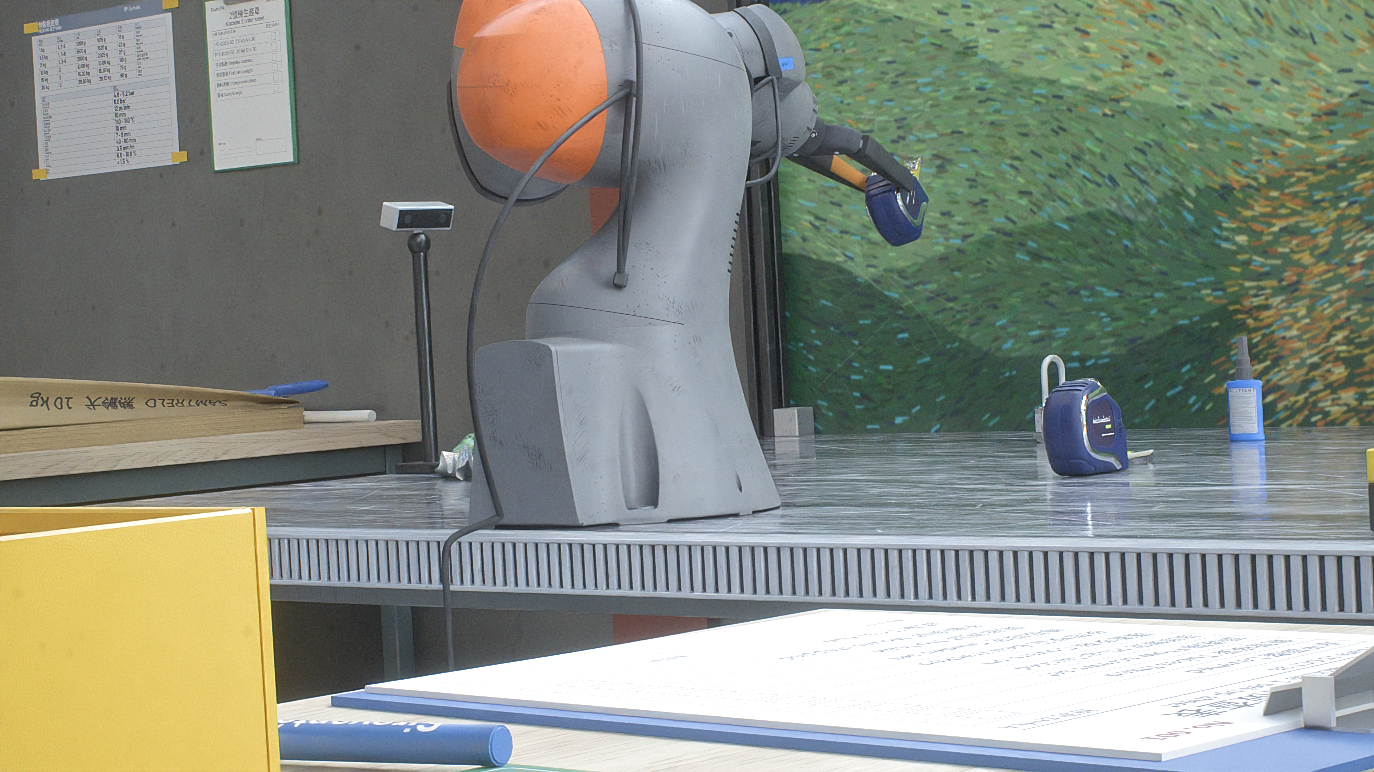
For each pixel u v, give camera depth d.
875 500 2.502
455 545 2.389
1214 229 3.437
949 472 2.848
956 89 3.675
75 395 4.472
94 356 5.495
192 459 4.532
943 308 3.707
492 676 0.901
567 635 4.718
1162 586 1.940
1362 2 3.292
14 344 5.660
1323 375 3.352
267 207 5.145
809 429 3.848
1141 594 1.955
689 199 2.426
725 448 2.416
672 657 0.925
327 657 5.106
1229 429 3.390
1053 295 3.594
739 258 4.435
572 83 2.387
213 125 5.218
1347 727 0.710
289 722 0.769
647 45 2.404
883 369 3.776
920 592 2.075
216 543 0.635
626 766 0.739
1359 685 0.761
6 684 0.590
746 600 2.237
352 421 4.943
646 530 2.298
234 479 4.631
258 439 4.631
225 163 5.202
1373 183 3.296
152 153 5.346
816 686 0.836
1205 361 3.456
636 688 0.853
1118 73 3.514
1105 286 3.543
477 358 2.413
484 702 0.854
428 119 4.864
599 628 4.670
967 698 0.794
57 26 5.514
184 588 0.628
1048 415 2.670
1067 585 1.991
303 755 0.763
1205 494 2.358
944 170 3.694
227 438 4.585
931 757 0.719
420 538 2.415
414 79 4.881
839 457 3.240
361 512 2.719
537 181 2.803
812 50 3.825
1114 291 3.535
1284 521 2.050
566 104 2.389
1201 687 0.789
